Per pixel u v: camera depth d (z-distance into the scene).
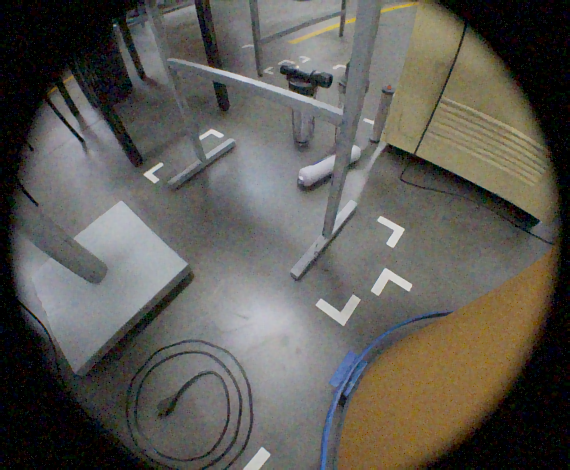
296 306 0.657
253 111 1.220
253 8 1.133
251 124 1.153
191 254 0.759
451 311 0.488
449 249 0.738
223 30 2.151
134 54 1.422
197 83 1.452
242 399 0.535
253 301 0.668
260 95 0.512
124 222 0.752
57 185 0.981
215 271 0.723
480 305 0.217
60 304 0.597
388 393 0.271
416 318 0.485
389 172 0.938
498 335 0.144
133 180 0.965
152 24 0.552
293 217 0.828
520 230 0.767
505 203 0.837
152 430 0.492
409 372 0.251
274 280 0.701
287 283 0.695
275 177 0.941
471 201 0.846
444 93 0.689
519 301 0.146
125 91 1.395
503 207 0.827
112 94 1.337
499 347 0.133
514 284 0.180
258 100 1.284
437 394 0.172
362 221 0.810
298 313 0.646
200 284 0.701
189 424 0.504
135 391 0.541
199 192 0.909
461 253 0.728
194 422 0.506
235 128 1.139
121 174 0.991
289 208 0.851
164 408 0.498
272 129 1.123
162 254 0.681
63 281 0.637
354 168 0.956
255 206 0.861
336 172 0.524
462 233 0.769
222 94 1.153
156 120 1.223
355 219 0.815
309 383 0.551
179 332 0.625
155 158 1.038
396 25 2.197
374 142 1.038
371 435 0.253
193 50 1.844
